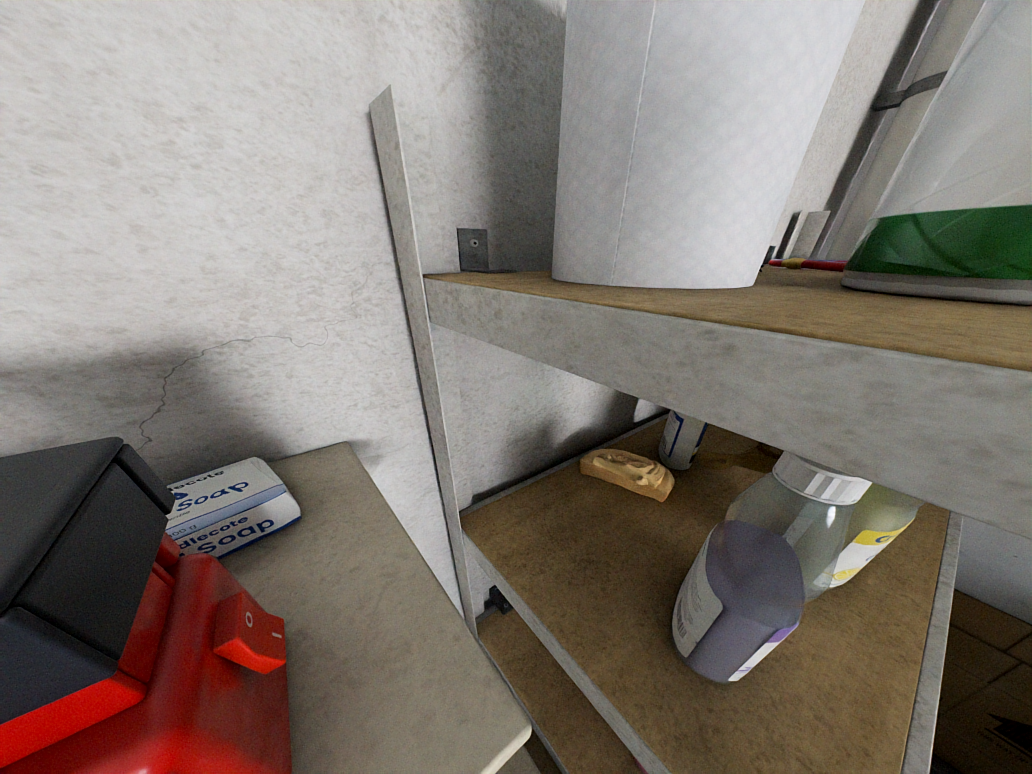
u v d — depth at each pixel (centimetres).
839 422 8.0
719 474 49.5
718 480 48.2
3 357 16.7
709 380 10.0
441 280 21.3
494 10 22.2
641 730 22.8
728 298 13.6
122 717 7.0
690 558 35.8
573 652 27.2
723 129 13.4
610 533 38.8
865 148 71.1
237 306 21.3
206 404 22.6
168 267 18.7
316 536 19.9
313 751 11.4
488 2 21.8
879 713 23.9
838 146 62.8
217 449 24.3
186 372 21.2
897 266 15.0
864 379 7.3
